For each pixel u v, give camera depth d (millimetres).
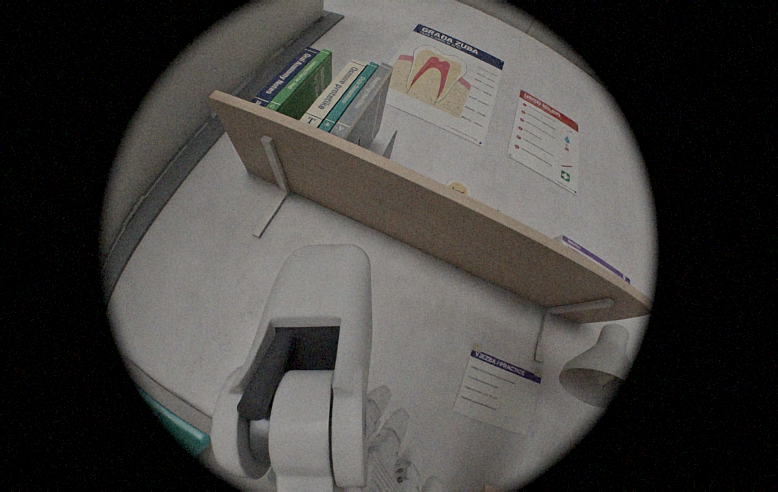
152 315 472
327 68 511
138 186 509
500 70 932
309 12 773
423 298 580
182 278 508
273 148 450
